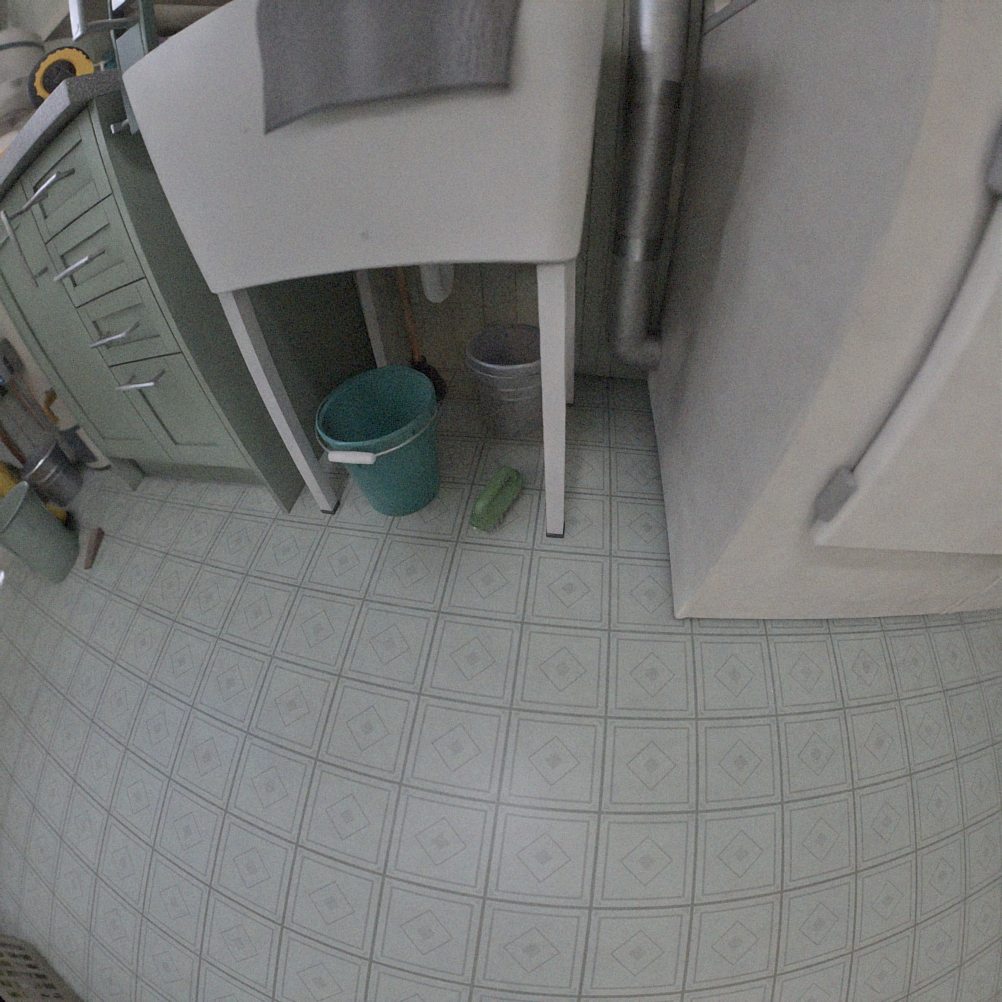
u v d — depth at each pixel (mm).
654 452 939
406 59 201
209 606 665
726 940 324
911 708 512
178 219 314
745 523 419
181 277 429
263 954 277
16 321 387
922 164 126
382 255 379
